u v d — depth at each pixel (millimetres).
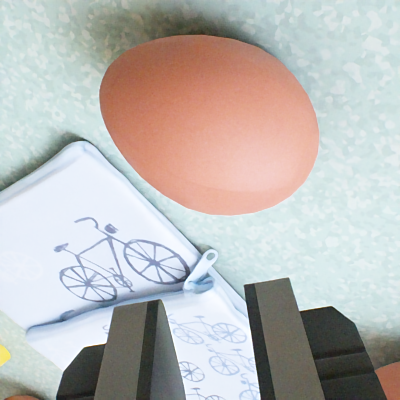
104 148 292
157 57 201
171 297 328
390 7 198
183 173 196
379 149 236
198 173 194
